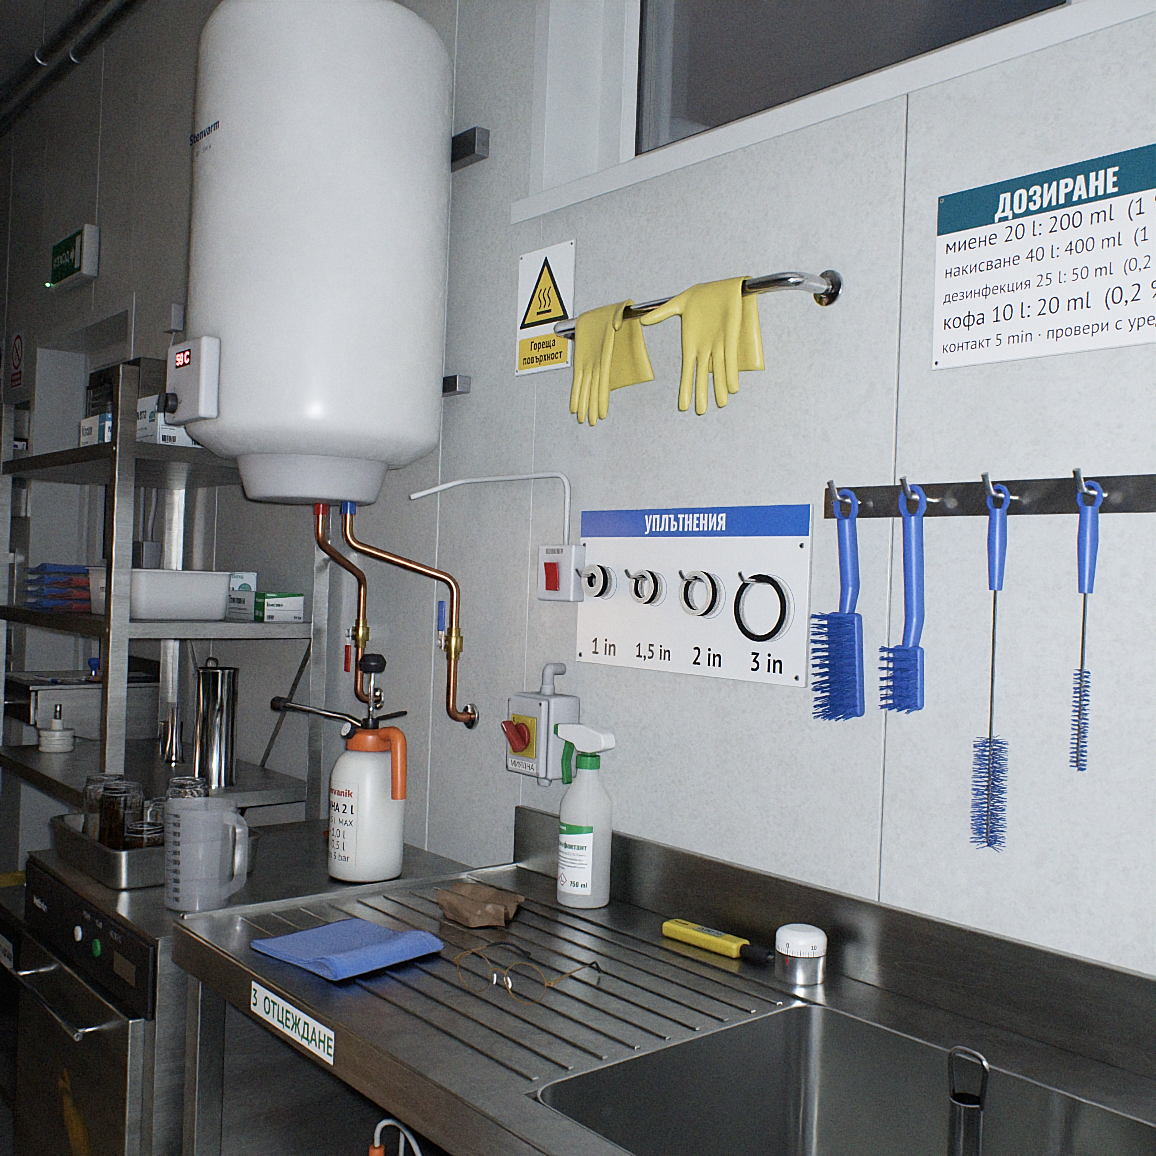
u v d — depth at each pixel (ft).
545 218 6.587
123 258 11.652
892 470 4.821
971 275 4.554
